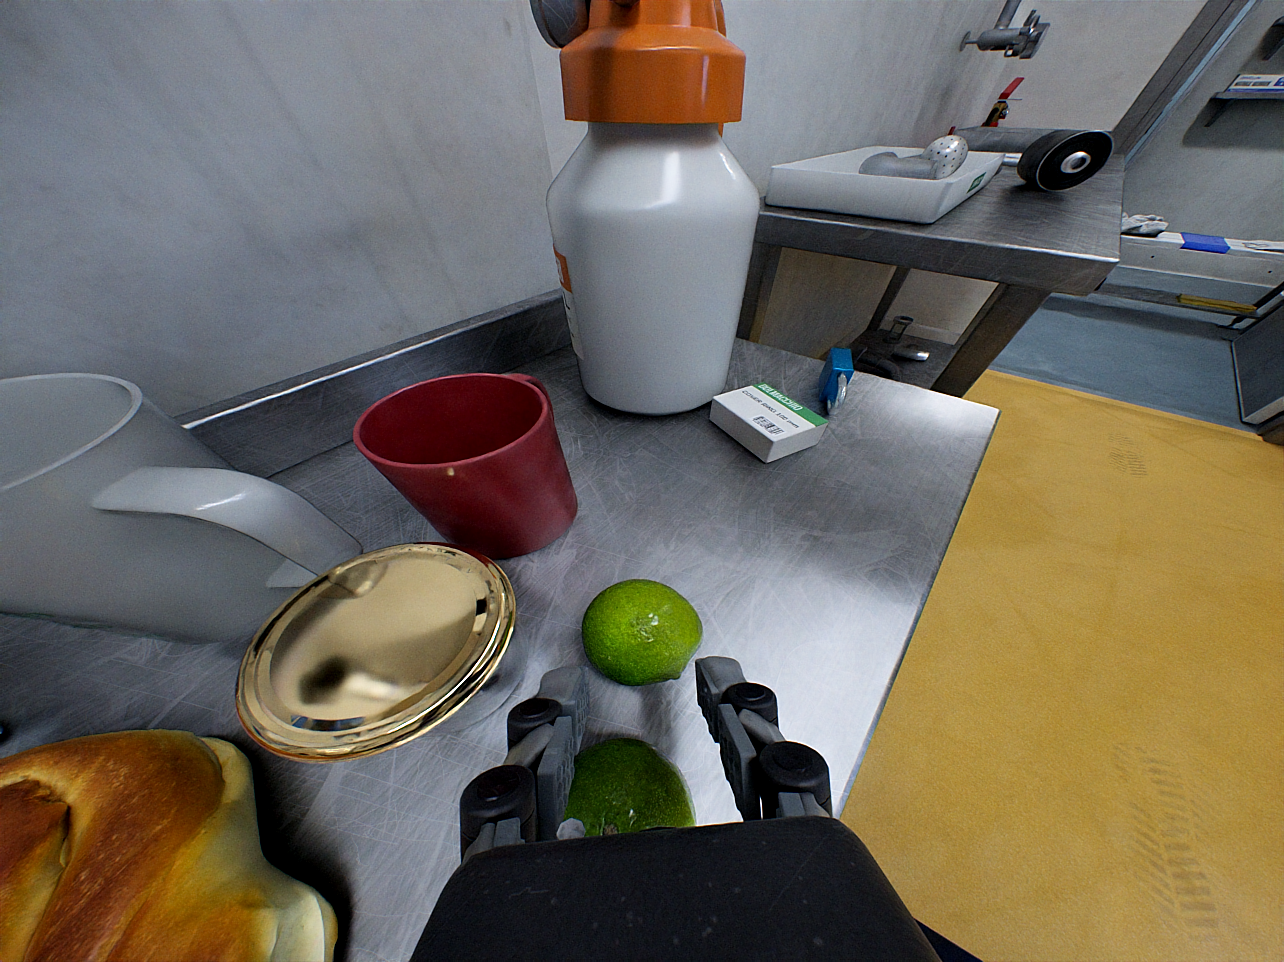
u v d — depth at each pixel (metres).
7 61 0.170
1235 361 1.904
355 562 0.157
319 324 0.303
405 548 0.161
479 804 0.071
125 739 0.139
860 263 1.320
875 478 0.280
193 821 0.125
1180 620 0.971
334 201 0.272
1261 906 0.628
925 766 0.756
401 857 0.140
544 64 0.322
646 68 0.173
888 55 0.725
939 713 0.821
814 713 0.173
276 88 0.228
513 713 0.100
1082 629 0.953
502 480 0.175
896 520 0.253
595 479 0.277
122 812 0.120
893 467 0.289
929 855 0.667
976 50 1.057
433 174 0.306
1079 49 1.134
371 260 0.306
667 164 0.201
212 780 0.139
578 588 0.216
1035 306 0.428
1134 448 1.448
